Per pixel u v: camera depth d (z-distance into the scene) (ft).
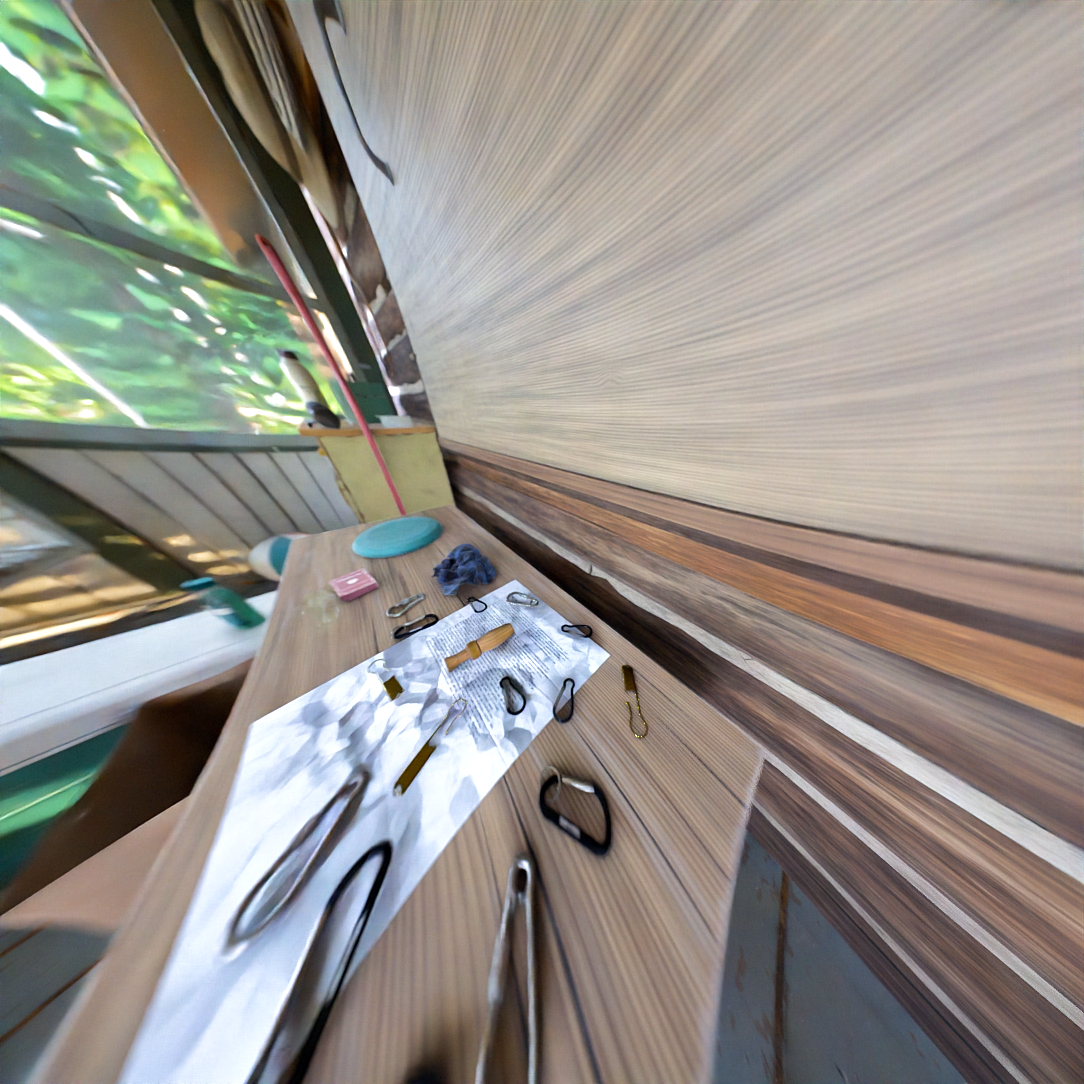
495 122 1.310
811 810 1.563
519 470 2.134
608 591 2.223
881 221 0.658
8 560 3.281
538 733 1.068
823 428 0.767
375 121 2.055
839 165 0.682
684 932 0.745
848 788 1.305
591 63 0.985
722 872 0.810
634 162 0.940
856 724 1.253
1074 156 0.567
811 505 0.834
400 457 3.726
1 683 2.379
